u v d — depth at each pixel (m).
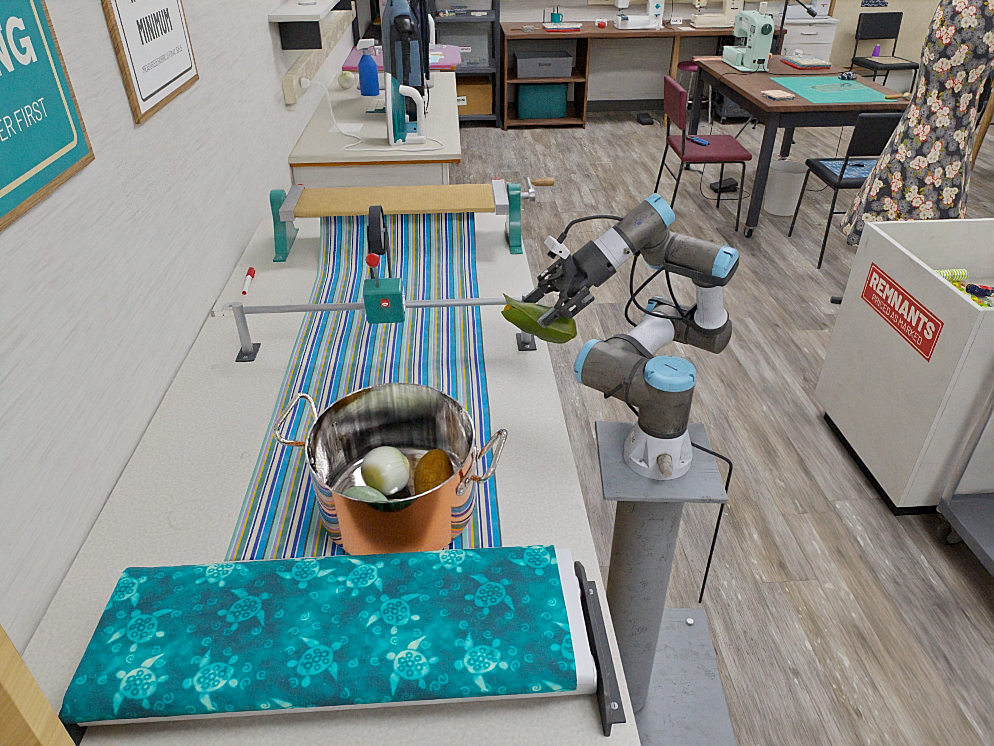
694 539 2.231
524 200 4.695
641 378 1.264
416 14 2.761
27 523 0.960
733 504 2.357
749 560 2.160
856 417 2.438
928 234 2.359
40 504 0.991
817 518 2.303
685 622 1.963
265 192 2.243
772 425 2.705
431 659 0.812
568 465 1.232
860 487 2.421
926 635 1.939
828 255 3.962
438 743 0.830
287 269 1.881
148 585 0.902
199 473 1.220
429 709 0.865
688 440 1.316
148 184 1.385
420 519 0.992
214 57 1.807
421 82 2.851
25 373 0.969
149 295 1.369
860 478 2.458
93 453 1.139
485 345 1.560
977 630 1.952
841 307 2.504
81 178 1.136
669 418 1.259
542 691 0.805
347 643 0.830
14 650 0.375
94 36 1.197
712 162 4.001
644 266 3.858
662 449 1.291
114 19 1.245
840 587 2.074
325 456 1.125
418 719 0.855
